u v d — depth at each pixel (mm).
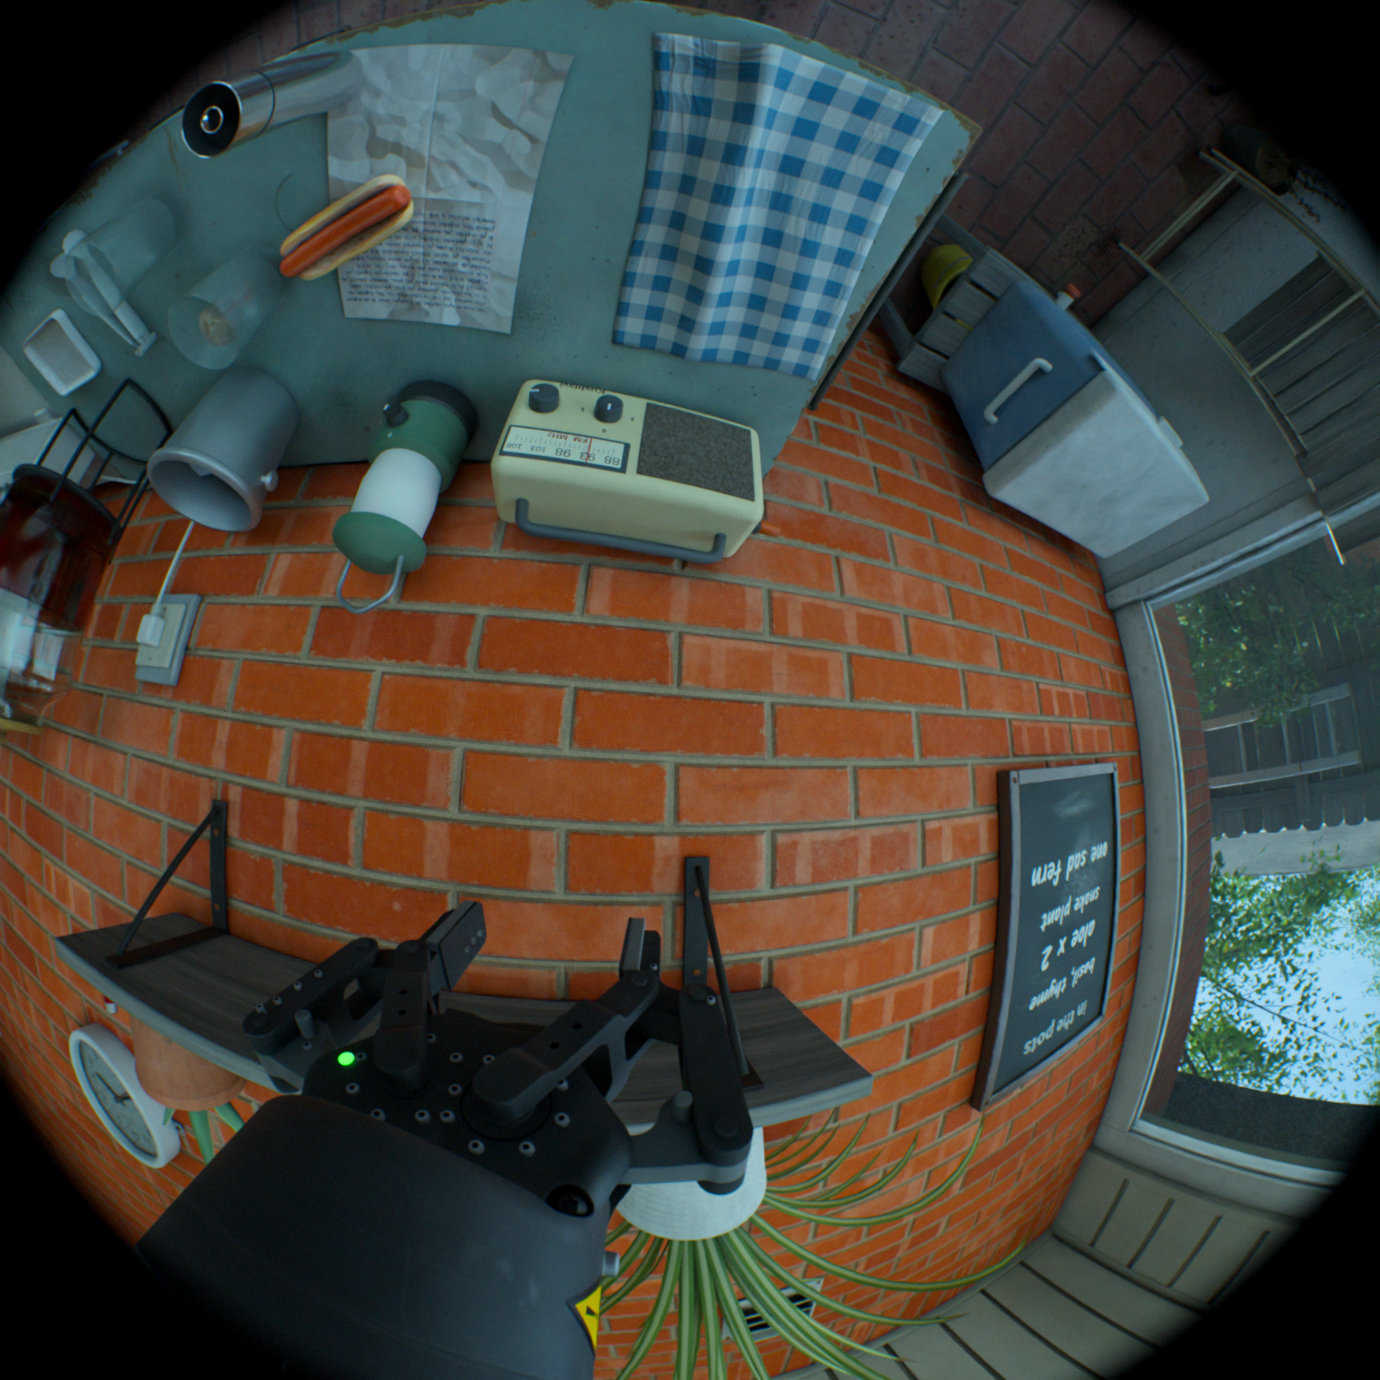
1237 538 403
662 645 432
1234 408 335
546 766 374
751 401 362
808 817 426
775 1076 215
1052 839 498
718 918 377
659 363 318
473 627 386
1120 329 550
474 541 405
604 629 420
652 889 370
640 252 209
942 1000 410
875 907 420
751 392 350
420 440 289
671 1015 102
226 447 197
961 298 480
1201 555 497
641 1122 166
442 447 310
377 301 199
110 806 186
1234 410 336
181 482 203
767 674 454
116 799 194
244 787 275
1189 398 439
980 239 529
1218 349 311
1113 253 393
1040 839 490
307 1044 56
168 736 246
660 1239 159
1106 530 580
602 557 439
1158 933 517
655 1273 212
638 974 112
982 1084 372
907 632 527
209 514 249
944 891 448
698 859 381
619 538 344
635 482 320
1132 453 388
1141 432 346
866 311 308
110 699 211
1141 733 674
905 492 605
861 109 90
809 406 444
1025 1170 352
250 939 234
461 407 322
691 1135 61
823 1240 268
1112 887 525
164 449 144
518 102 81
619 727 400
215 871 234
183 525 290
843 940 405
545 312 254
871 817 447
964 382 588
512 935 325
